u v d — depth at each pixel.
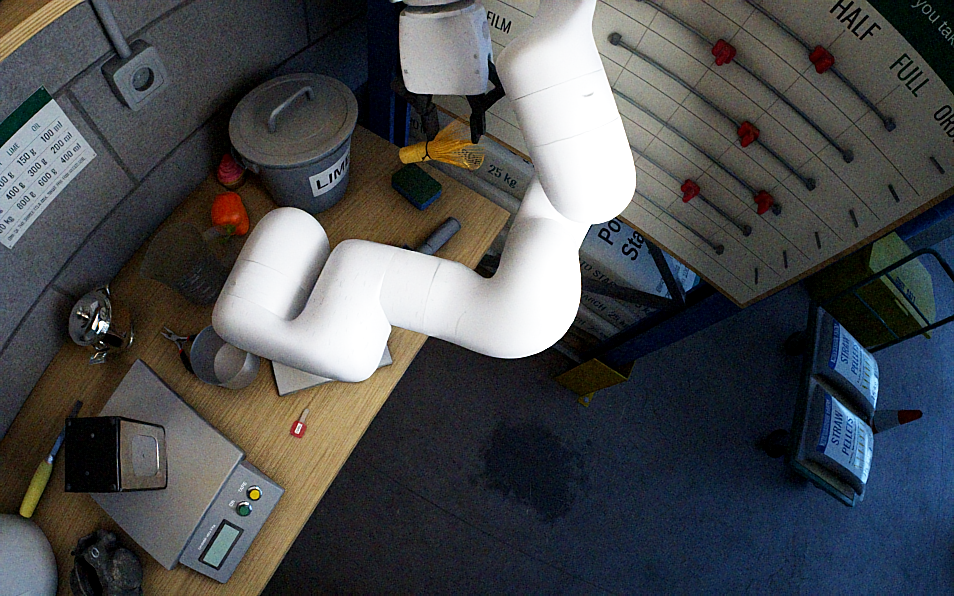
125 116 0.477
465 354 1.643
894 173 0.387
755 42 0.386
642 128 0.586
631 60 0.502
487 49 0.385
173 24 0.456
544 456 1.561
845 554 1.676
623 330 1.302
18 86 0.283
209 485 0.492
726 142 0.522
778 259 0.626
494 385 1.623
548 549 1.425
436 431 1.507
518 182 1.100
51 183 0.402
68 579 0.405
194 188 0.729
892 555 1.742
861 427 1.524
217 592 0.487
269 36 0.662
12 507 0.409
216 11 0.513
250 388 0.626
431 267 0.403
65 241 0.476
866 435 1.511
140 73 0.439
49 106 0.340
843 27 0.306
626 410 1.706
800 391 1.686
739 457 1.750
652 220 0.731
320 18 0.754
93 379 0.546
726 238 0.662
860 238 0.491
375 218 0.795
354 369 0.374
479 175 1.157
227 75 0.632
